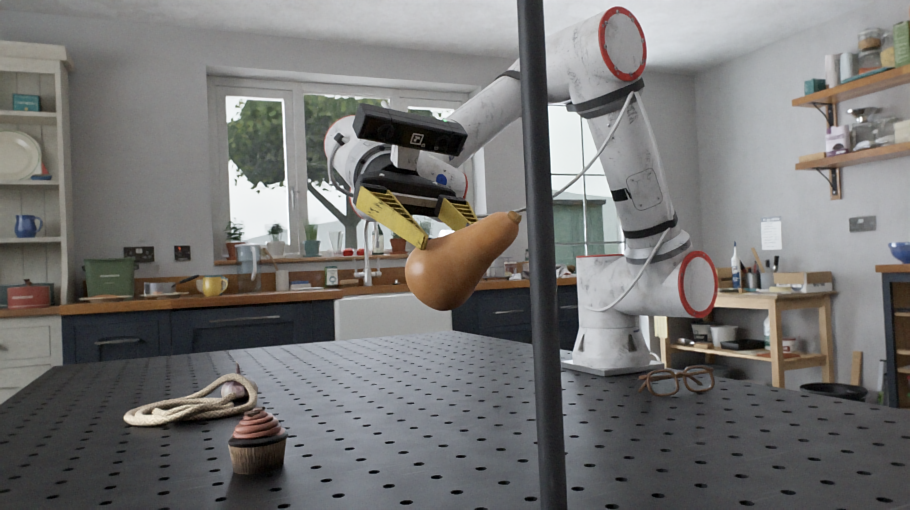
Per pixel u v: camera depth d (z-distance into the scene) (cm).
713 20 356.5
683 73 455.6
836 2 339.4
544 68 42.3
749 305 366.2
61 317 256.3
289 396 111.4
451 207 66.7
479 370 130.2
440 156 97.6
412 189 68.5
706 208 455.3
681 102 456.5
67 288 287.6
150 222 323.6
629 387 106.6
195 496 62.1
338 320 297.0
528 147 42.2
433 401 101.6
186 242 329.6
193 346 274.9
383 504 57.6
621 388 105.3
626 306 116.9
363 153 72.6
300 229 369.6
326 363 150.6
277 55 350.1
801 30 379.3
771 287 362.1
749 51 413.6
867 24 344.4
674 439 74.2
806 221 382.1
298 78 365.5
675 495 56.7
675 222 107.5
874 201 344.0
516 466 66.8
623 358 118.2
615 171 106.4
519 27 42.6
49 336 266.9
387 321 305.7
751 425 78.9
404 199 67.9
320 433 84.4
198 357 173.8
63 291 285.1
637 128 103.7
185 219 329.8
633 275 113.1
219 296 279.0
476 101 104.9
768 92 403.7
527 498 57.9
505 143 401.8
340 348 179.6
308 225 361.3
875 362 346.7
